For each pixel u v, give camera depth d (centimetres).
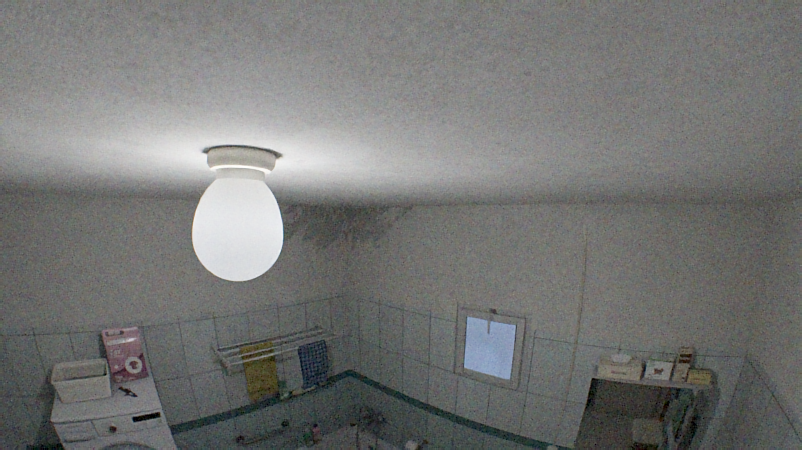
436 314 205.9
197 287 161.5
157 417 89.2
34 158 27.8
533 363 162.6
